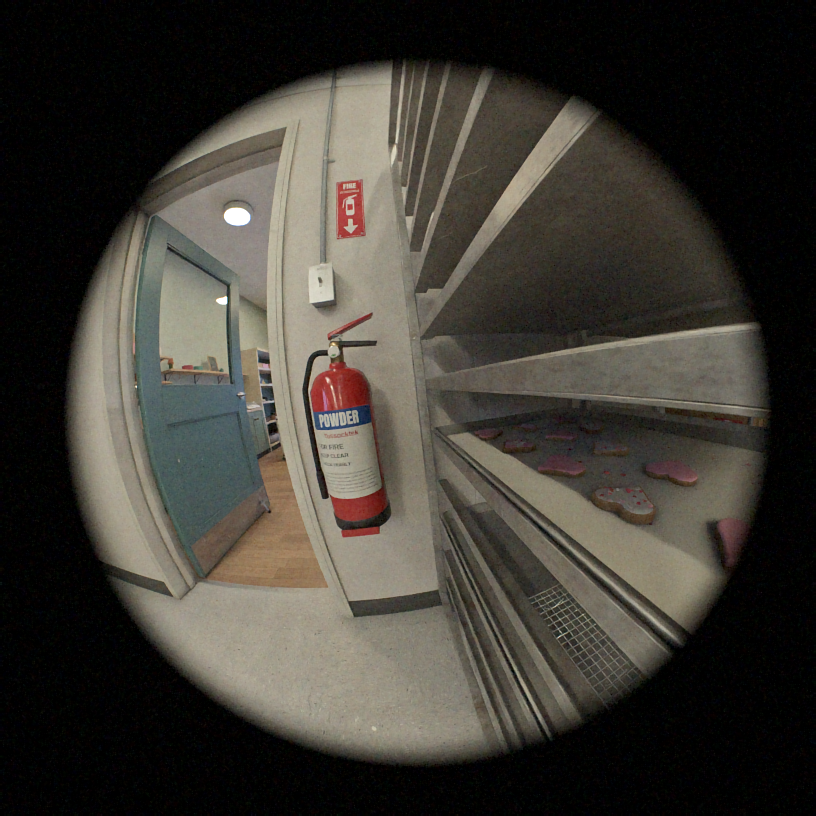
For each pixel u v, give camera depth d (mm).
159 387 724
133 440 568
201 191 1057
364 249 560
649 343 57
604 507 166
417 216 381
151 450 653
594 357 86
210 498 1005
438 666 470
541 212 108
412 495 662
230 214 1456
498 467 321
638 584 82
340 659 495
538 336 660
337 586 656
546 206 101
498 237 142
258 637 522
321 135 463
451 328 472
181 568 652
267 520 1432
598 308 325
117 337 483
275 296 530
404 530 673
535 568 369
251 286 3207
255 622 588
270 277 520
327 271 511
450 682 410
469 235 304
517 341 652
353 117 462
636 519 133
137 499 539
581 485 221
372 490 485
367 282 574
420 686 405
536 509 199
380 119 479
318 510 629
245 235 1945
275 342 547
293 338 565
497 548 457
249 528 1304
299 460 593
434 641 568
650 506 134
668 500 141
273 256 511
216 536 953
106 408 444
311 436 495
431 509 587
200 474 966
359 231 547
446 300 293
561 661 118
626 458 254
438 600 729
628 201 78
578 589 96
